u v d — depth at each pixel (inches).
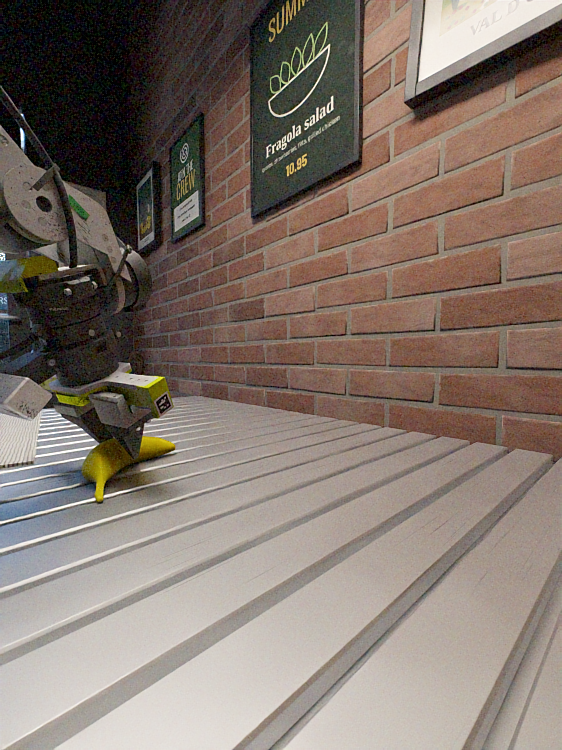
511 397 23.16
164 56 63.11
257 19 41.06
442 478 13.81
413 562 8.16
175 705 4.82
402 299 29.02
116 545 8.93
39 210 10.43
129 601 7.13
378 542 9.05
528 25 20.54
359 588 7.25
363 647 6.11
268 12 39.72
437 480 13.59
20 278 10.49
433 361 27.12
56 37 70.77
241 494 12.25
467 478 14.62
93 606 6.74
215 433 22.13
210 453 17.51
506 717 5.09
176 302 63.63
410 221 28.06
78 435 21.81
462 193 24.93
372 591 7.15
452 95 25.31
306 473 14.45
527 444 22.53
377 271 30.76
